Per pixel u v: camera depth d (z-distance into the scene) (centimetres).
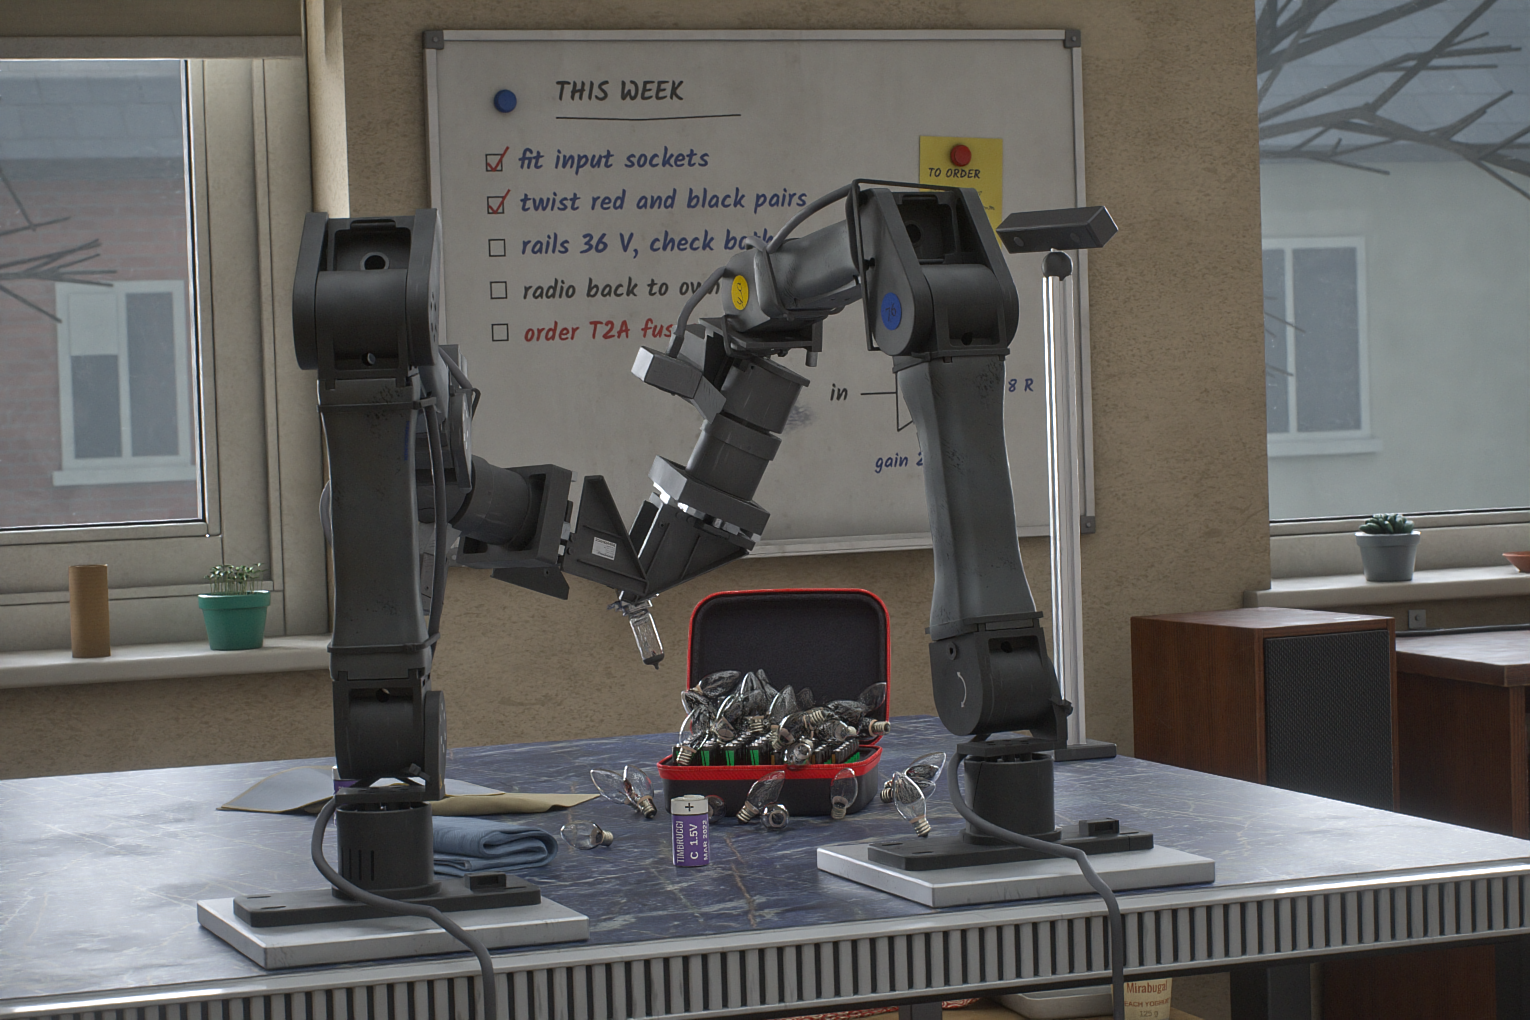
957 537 240.7
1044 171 418.5
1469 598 436.6
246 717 389.8
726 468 266.4
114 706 385.0
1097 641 423.8
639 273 402.2
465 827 255.5
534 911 222.6
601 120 400.2
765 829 269.6
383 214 393.4
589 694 402.9
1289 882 235.9
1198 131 426.3
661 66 402.4
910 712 416.0
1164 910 229.3
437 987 212.2
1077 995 379.8
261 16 398.9
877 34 410.5
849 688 292.4
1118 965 224.3
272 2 399.3
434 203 393.6
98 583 385.1
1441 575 445.7
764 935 221.9
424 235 227.0
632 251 401.8
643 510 270.3
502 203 396.6
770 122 406.9
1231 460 429.0
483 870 250.6
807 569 411.2
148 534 405.8
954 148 413.8
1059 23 419.9
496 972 213.4
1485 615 441.4
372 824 222.7
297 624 409.7
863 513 412.1
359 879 223.2
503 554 259.9
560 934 219.3
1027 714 240.7
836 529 411.0
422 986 211.9
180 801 299.6
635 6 402.4
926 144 413.3
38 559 401.3
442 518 228.9
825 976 221.1
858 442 411.6
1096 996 380.3
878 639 292.6
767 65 406.6
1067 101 419.2
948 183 414.4
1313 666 389.2
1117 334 423.5
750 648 294.7
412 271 223.7
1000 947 225.6
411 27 393.8
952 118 414.4
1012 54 416.7
